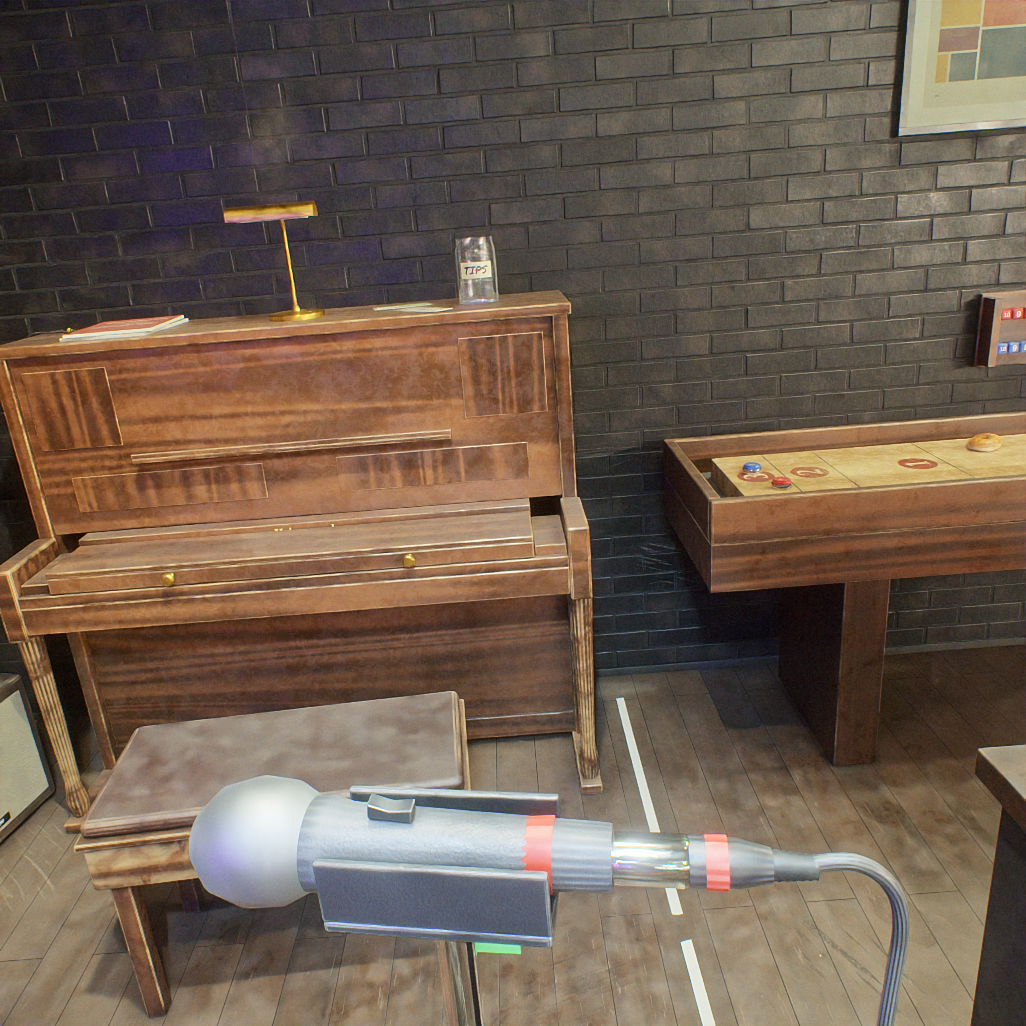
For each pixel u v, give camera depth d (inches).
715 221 94.70
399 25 87.69
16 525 105.33
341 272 95.86
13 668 112.03
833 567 82.24
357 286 96.45
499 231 94.70
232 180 92.41
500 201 93.68
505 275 96.34
